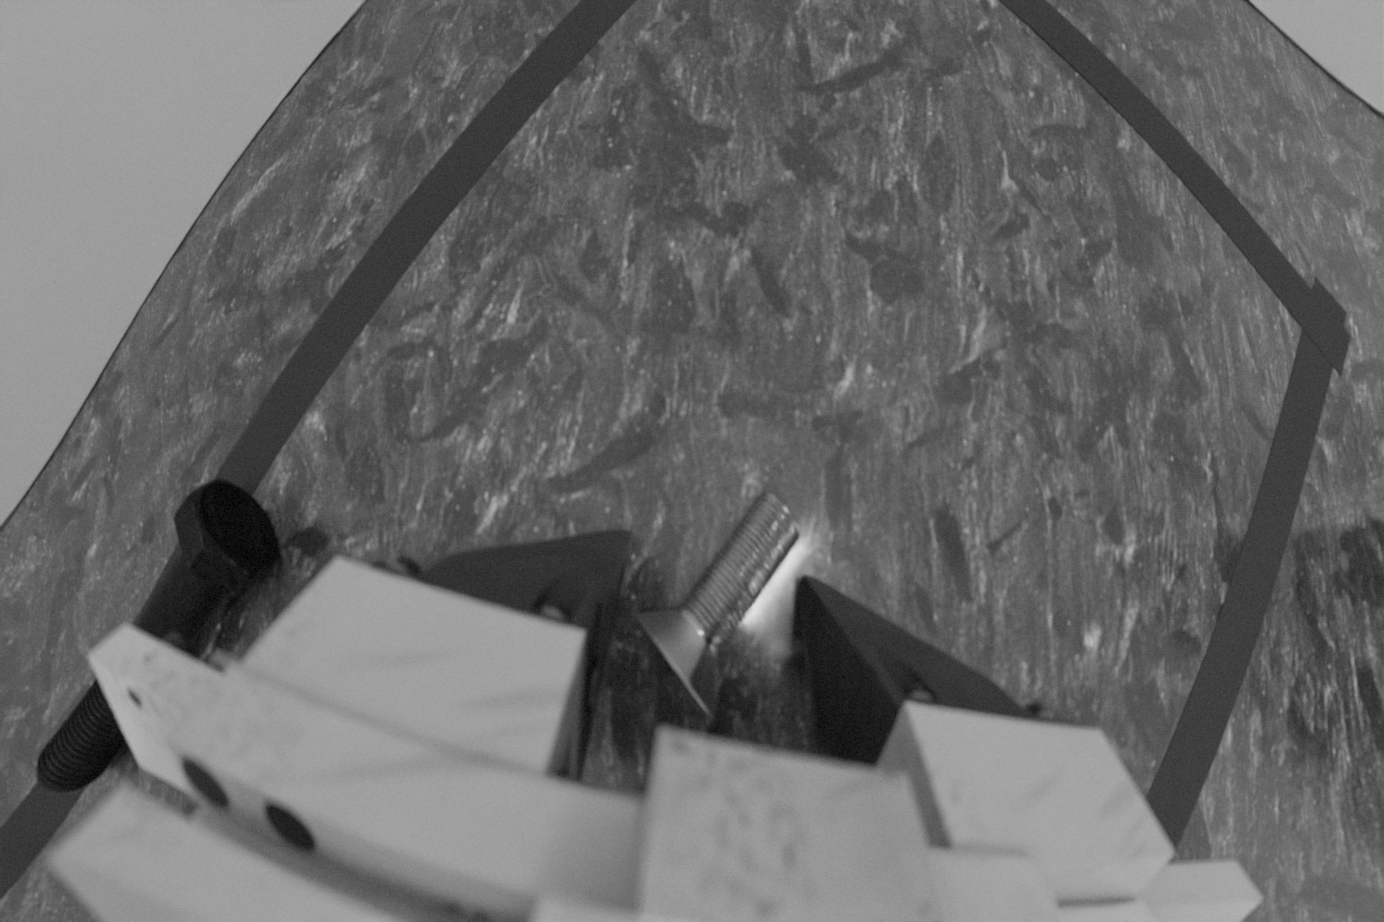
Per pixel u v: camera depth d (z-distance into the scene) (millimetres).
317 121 180
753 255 162
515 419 154
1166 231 160
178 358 164
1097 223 161
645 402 154
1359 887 116
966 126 169
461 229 167
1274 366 150
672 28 180
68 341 148
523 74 179
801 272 160
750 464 149
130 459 157
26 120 115
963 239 161
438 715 53
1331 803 121
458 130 175
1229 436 146
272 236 171
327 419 156
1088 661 135
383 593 64
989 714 76
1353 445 143
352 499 151
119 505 153
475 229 167
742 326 157
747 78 175
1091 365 152
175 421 159
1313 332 151
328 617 58
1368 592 133
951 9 180
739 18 180
